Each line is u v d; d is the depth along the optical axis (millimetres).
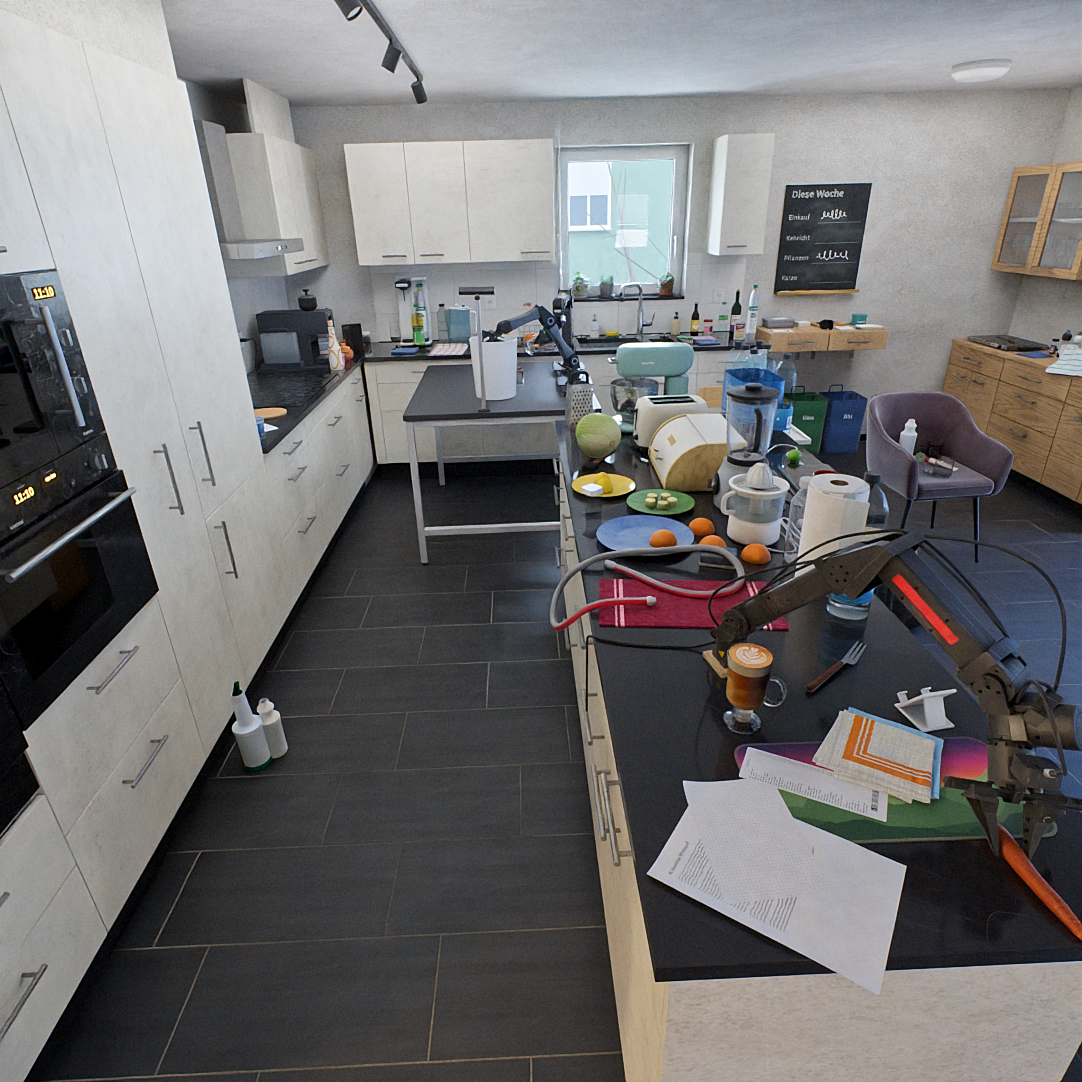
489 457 4772
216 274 2443
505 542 4013
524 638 3100
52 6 1653
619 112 4533
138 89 1977
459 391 3833
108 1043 1609
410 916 1881
